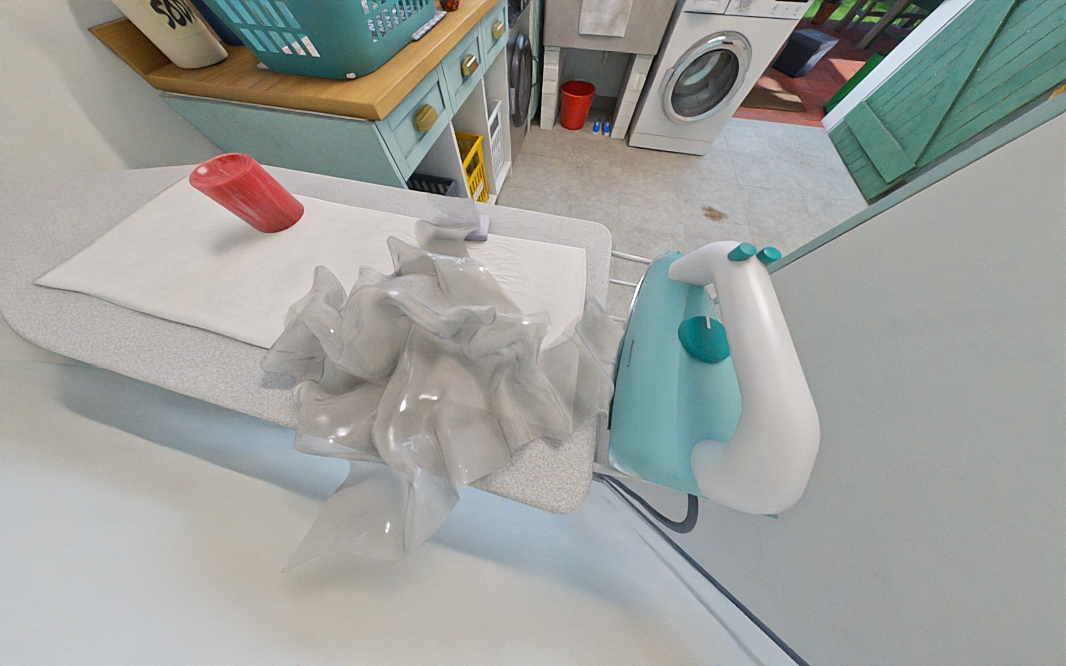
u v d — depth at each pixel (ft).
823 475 0.808
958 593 0.535
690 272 0.702
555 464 0.671
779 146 6.232
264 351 0.828
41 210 1.164
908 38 5.236
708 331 0.636
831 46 7.402
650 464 0.544
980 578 0.514
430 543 0.867
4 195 1.217
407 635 0.536
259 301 0.908
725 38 4.164
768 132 6.543
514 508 1.366
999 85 3.843
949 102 4.302
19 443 0.802
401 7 2.240
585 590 0.844
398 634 0.533
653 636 0.723
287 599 0.542
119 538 0.576
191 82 1.689
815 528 0.800
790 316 1.030
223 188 0.868
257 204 0.959
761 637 0.851
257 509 0.799
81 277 0.963
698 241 4.728
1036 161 0.553
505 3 3.212
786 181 5.571
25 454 0.761
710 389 0.590
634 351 0.753
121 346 0.839
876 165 5.141
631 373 0.717
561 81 6.434
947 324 0.626
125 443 0.966
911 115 4.822
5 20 1.327
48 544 0.520
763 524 0.959
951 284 0.634
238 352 0.827
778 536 0.900
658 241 4.733
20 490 0.631
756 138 6.409
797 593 0.810
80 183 1.259
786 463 0.375
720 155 6.059
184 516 0.691
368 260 1.001
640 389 0.657
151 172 1.300
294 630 0.486
